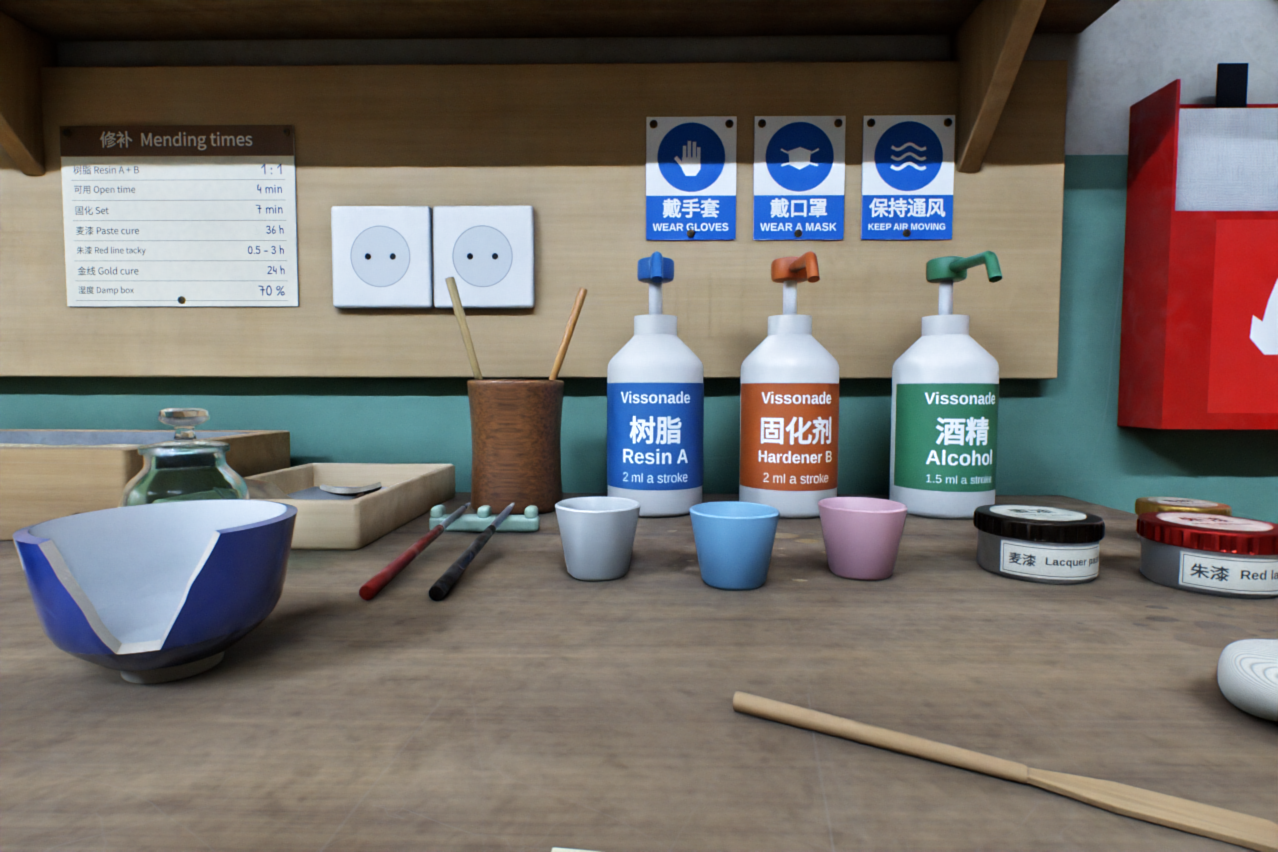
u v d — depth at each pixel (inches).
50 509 15.32
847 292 21.91
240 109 22.03
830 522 12.51
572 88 21.76
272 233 22.15
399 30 21.88
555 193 21.95
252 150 22.02
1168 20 21.99
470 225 21.72
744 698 7.23
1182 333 20.59
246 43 22.69
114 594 8.85
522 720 7.13
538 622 10.14
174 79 22.03
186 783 5.97
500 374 22.31
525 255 21.73
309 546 14.63
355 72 21.89
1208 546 11.46
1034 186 21.60
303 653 8.92
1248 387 20.62
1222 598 11.38
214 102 22.04
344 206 21.82
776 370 18.22
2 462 15.29
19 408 23.53
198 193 22.13
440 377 22.42
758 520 11.46
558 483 19.50
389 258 21.82
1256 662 7.02
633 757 6.41
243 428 23.39
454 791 5.86
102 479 15.26
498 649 9.08
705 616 10.42
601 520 12.00
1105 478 22.83
